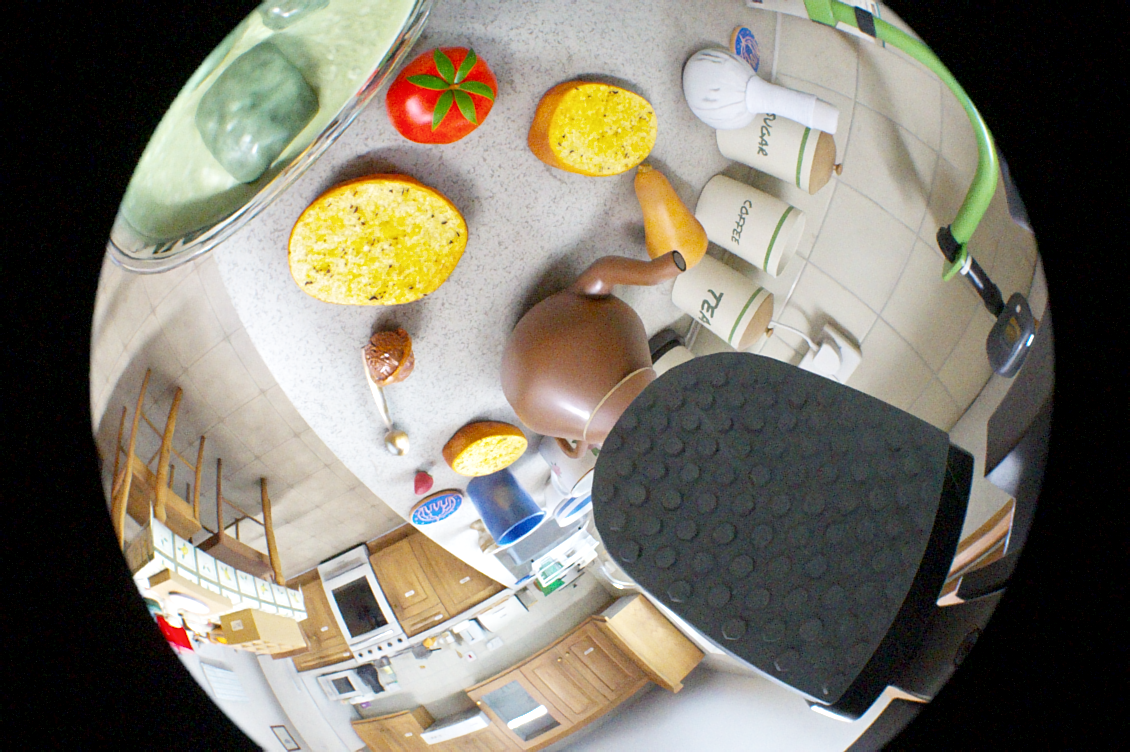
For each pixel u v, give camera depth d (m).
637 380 0.217
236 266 0.079
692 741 0.580
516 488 0.385
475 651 1.674
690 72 0.151
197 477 0.386
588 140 0.159
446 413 0.279
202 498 0.522
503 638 1.806
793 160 0.195
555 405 0.218
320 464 1.128
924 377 0.219
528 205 0.196
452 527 0.449
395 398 0.225
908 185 0.140
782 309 0.421
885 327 0.267
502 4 0.068
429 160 0.130
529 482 0.528
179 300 0.274
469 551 0.584
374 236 0.121
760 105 0.147
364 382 0.194
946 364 0.174
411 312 0.191
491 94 0.094
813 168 0.182
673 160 0.246
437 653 1.582
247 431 0.722
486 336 0.254
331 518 1.367
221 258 0.067
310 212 0.088
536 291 0.258
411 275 0.151
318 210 0.090
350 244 0.114
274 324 0.118
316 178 0.091
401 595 1.506
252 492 0.825
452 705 1.221
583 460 0.406
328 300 0.122
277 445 0.881
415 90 0.072
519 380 0.219
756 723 0.454
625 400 0.214
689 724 0.763
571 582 1.956
